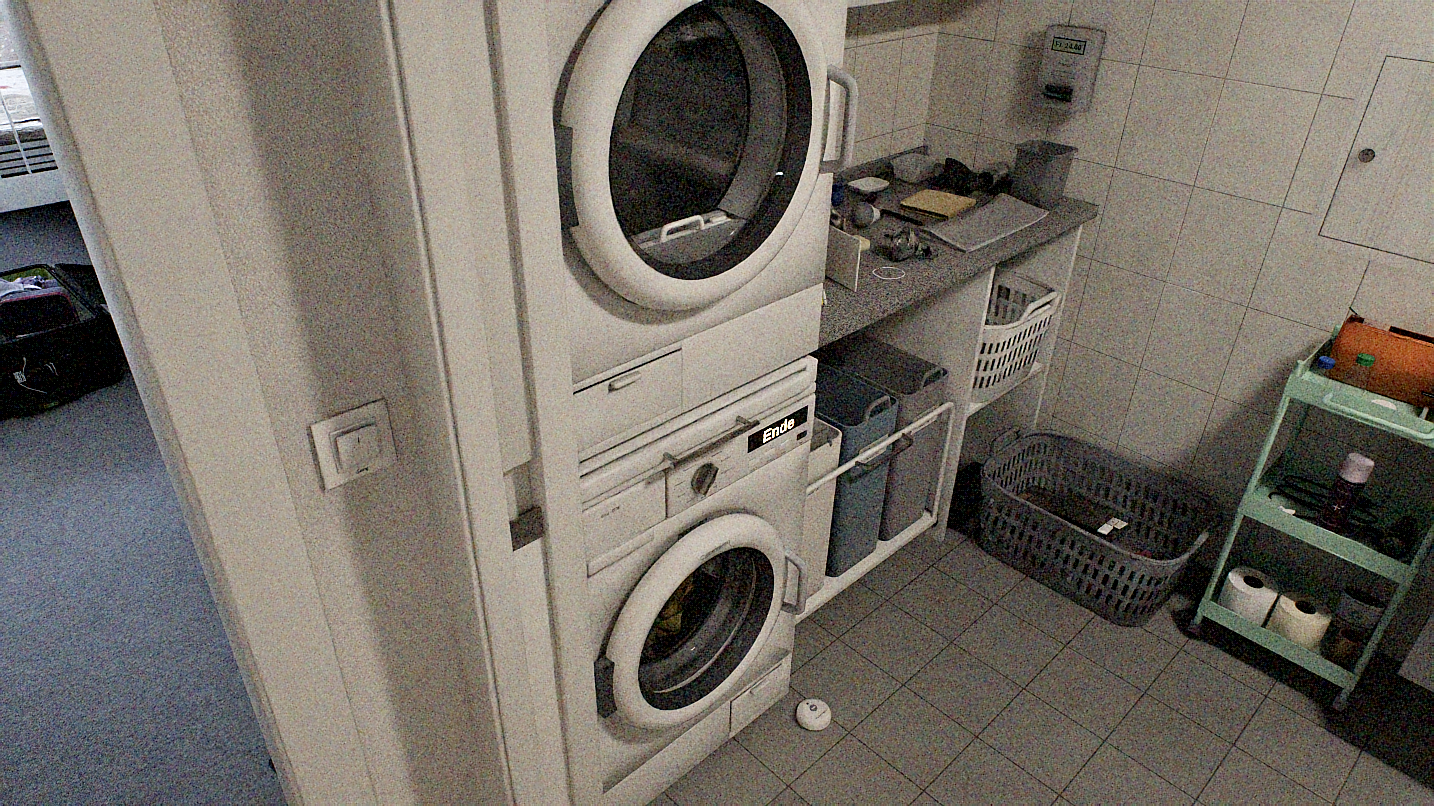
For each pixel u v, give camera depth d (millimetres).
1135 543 2564
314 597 1048
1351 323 1886
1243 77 2041
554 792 1363
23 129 3894
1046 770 1948
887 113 2532
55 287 3214
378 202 912
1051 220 2267
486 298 936
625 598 1536
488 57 835
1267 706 2106
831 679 2154
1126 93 2236
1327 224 2019
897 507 2393
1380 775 1951
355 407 1001
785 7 1188
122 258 779
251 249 861
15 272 3471
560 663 1243
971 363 2293
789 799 1879
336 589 1079
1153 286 2353
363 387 999
